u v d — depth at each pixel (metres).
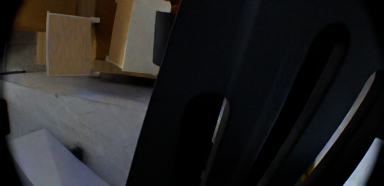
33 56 1.443
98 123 0.203
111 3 0.307
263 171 0.060
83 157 0.218
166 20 0.055
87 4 0.320
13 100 0.246
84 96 0.214
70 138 0.219
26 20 0.230
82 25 0.269
